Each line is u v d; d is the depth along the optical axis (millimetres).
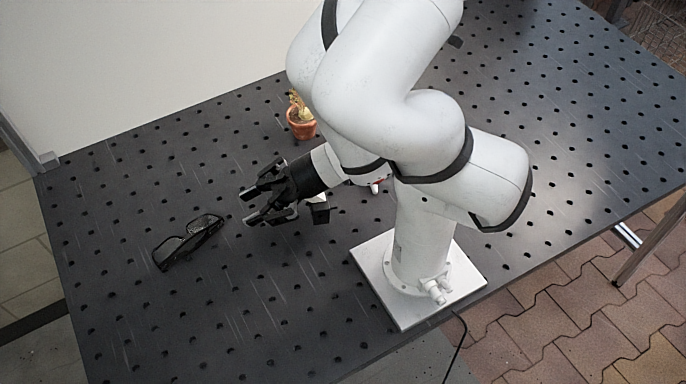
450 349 1640
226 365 905
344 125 473
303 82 578
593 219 1049
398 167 636
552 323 1678
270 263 1014
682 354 1611
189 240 1049
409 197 751
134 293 987
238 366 903
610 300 1717
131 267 1018
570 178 1108
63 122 1126
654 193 1080
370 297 968
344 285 983
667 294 1723
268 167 1005
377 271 982
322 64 485
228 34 1169
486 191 602
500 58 1331
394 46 466
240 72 1261
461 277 971
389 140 478
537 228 1041
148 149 1188
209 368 902
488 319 1692
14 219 1365
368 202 1088
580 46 1342
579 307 1706
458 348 990
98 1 981
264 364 904
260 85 1295
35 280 1560
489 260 1004
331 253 1023
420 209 767
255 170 1145
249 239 1046
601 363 1603
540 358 1617
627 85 1259
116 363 912
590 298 1723
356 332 931
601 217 1051
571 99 1238
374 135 474
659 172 1110
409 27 468
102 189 1127
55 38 991
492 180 597
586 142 1162
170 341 932
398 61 470
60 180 1144
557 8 1433
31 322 1680
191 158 1169
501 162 598
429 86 1279
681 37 2437
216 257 1025
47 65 1021
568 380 1577
